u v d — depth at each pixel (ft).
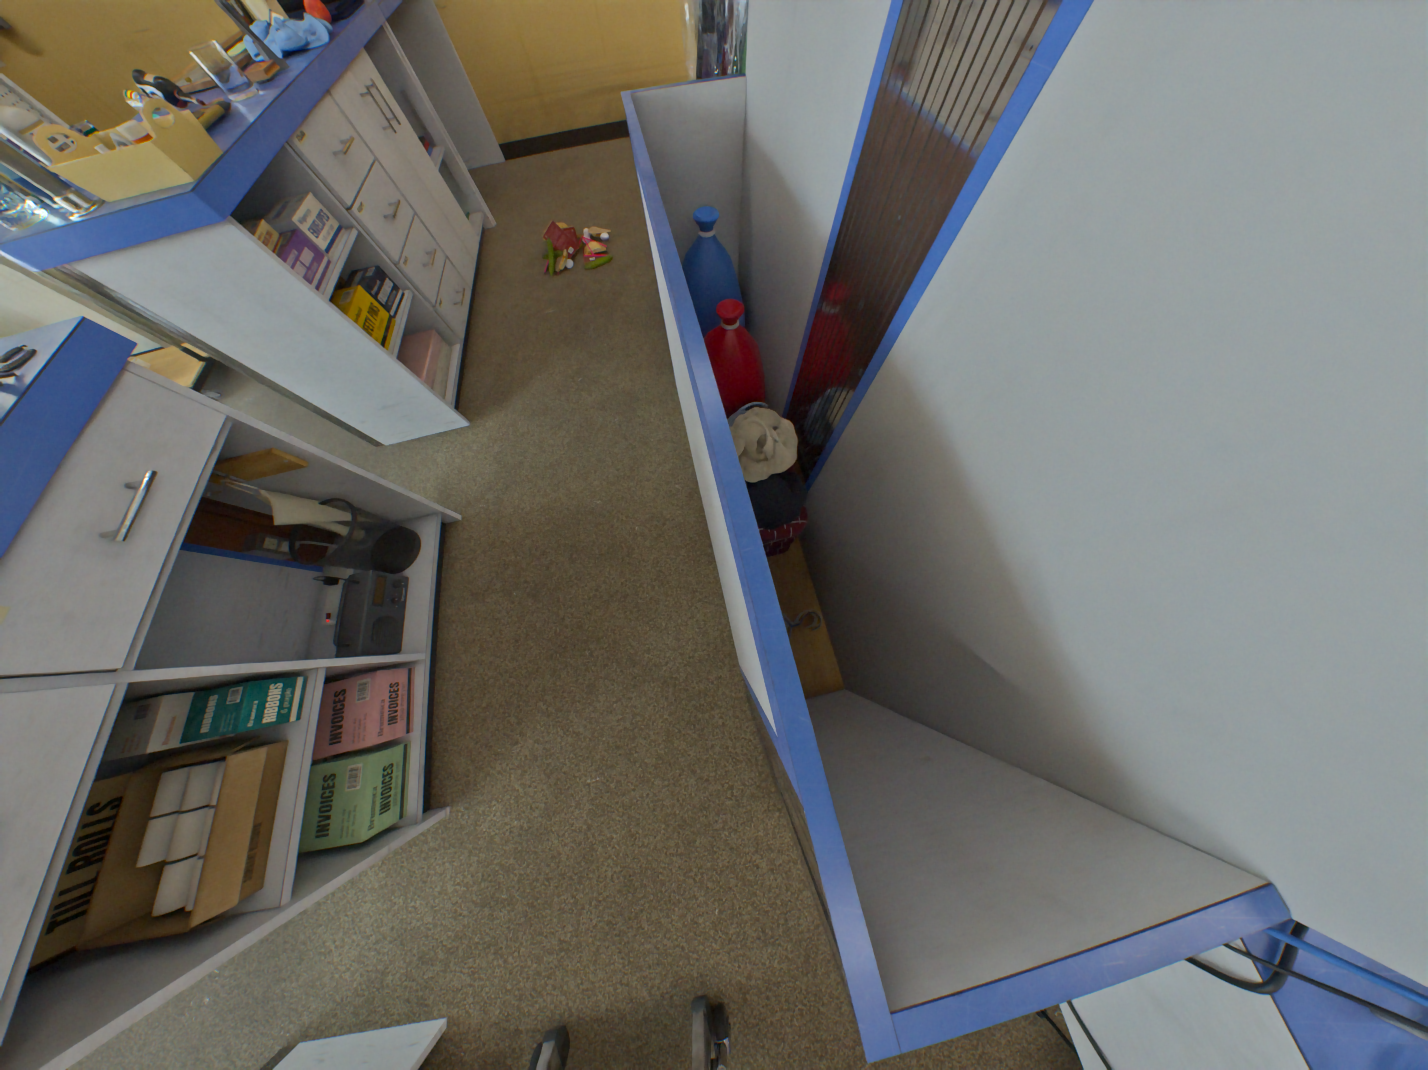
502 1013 2.538
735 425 2.709
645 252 6.198
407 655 3.139
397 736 2.919
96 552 1.464
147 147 1.834
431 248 4.613
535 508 4.281
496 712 3.419
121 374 1.636
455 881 2.887
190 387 5.037
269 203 3.078
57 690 1.289
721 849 2.919
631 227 6.554
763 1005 2.506
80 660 1.361
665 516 4.159
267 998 2.594
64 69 5.251
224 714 1.959
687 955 2.646
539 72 6.867
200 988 2.623
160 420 1.758
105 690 1.410
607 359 5.179
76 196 1.938
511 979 2.619
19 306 4.518
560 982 2.605
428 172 4.819
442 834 3.027
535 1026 2.503
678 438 4.567
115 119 5.894
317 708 2.322
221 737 2.163
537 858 2.939
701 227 2.748
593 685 3.488
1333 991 0.582
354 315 3.355
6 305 4.464
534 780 3.178
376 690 2.855
